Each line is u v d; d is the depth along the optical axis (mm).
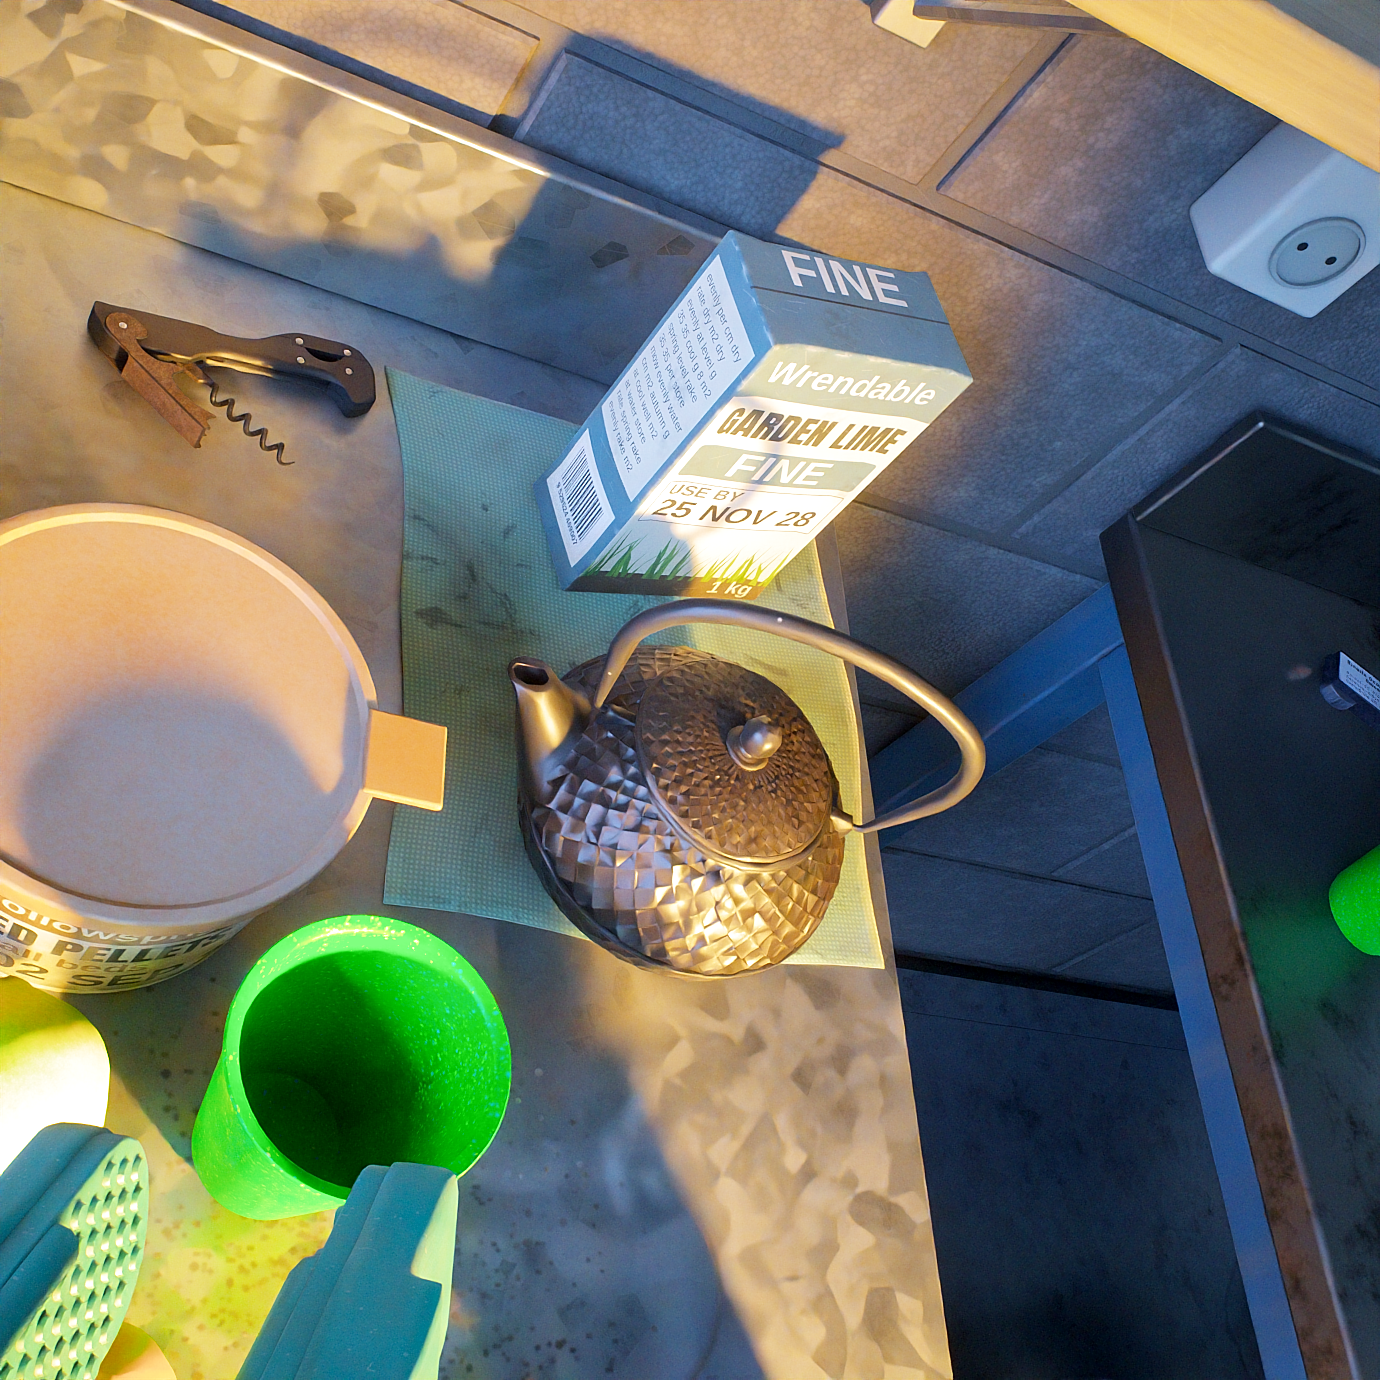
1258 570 963
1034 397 846
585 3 621
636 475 645
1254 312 800
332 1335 150
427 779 508
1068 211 732
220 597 505
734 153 690
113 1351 408
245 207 668
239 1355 479
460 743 629
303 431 668
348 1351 148
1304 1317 704
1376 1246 721
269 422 661
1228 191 708
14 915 449
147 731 469
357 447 679
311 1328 152
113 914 435
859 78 660
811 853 597
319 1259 163
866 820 728
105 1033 505
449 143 646
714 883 572
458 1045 472
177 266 677
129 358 623
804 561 792
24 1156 175
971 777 572
